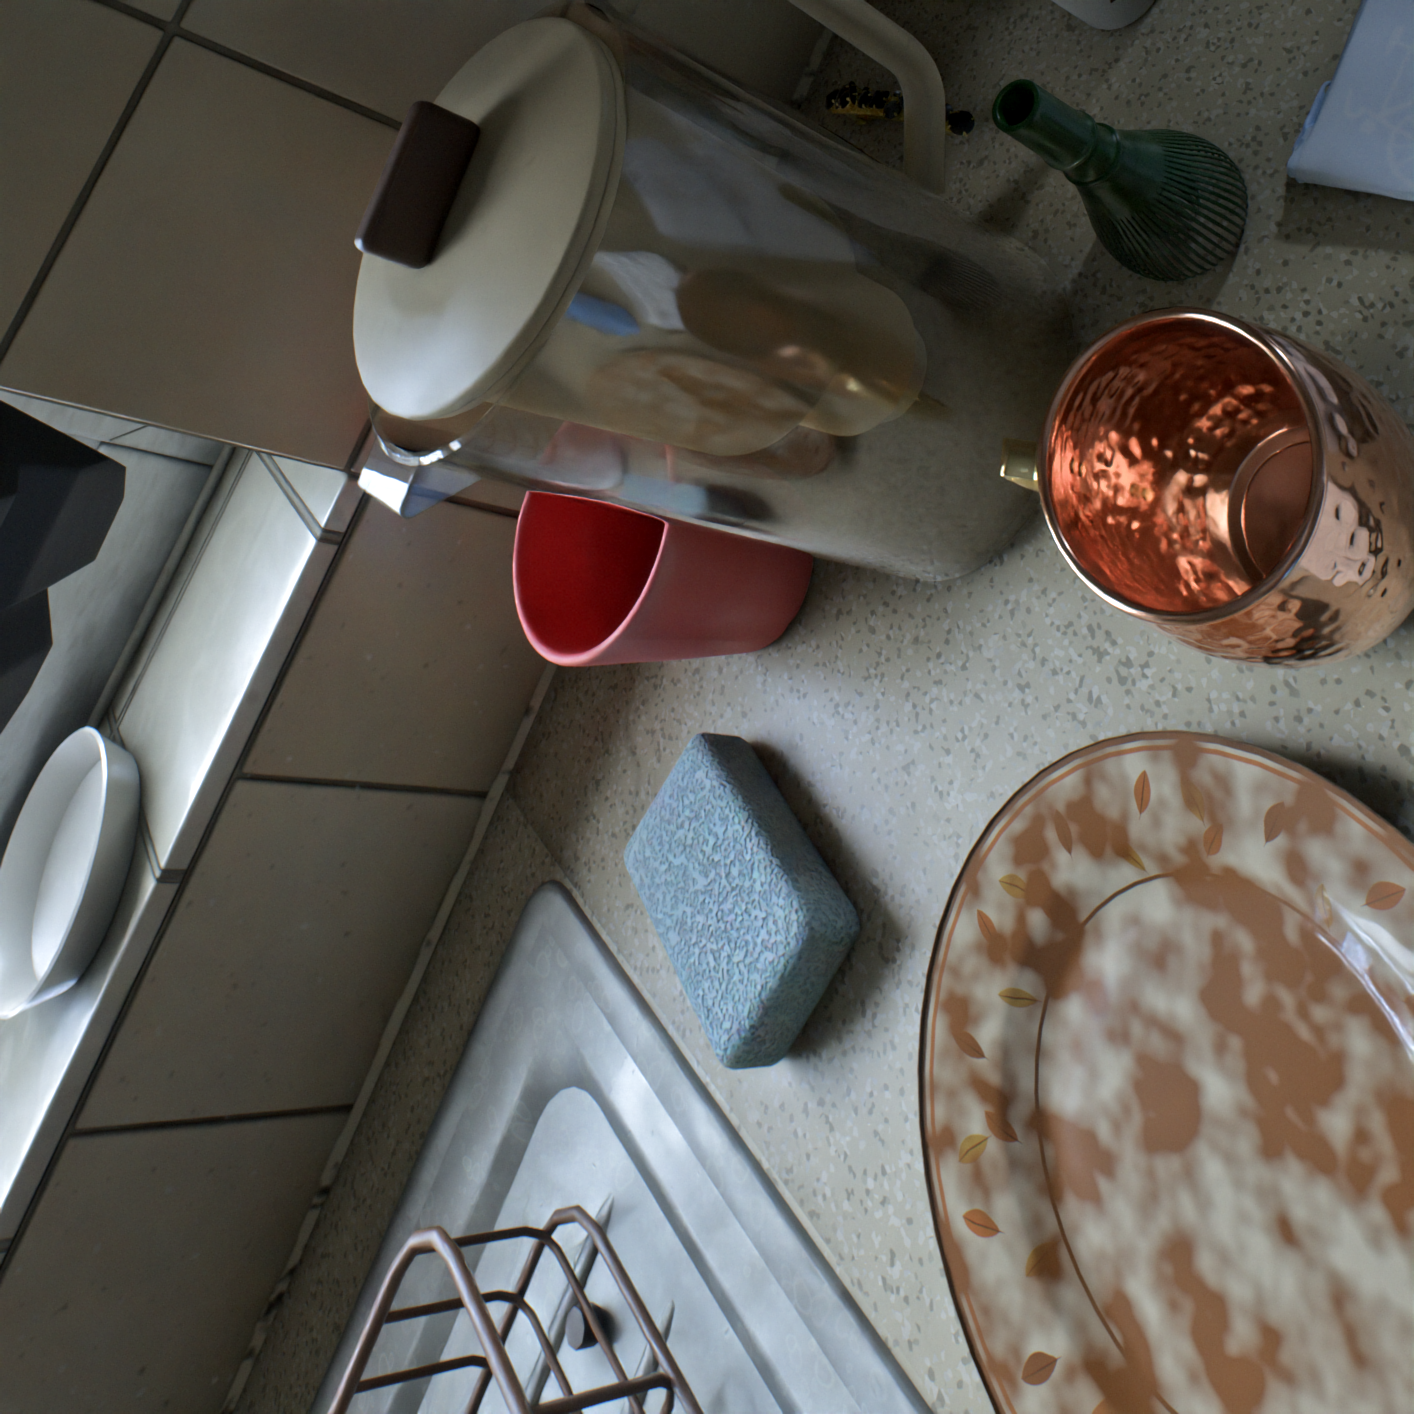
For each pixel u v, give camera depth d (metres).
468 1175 0.530
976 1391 0.364
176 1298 0.552
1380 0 0.442
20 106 0.460
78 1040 0.516
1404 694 0.359
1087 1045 0.374
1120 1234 0.348
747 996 0.436
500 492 0.598
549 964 0.547
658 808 0.500
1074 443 0.387
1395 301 0.407
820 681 0.509
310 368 0.536
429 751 0.593
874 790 0.470
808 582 0.531
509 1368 0.395
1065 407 0.375
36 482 0.055
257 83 0.509
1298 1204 0.322
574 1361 0.465
